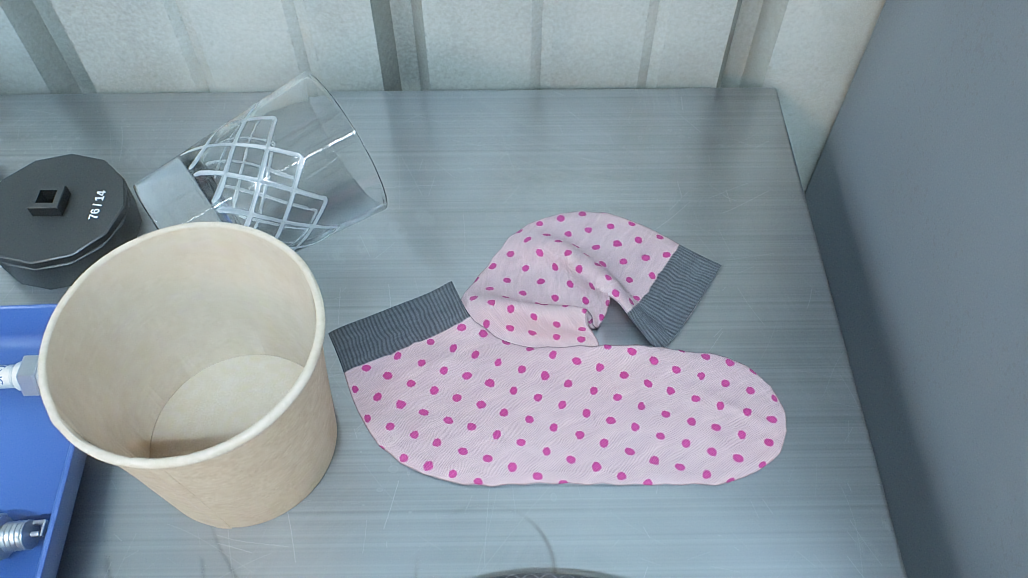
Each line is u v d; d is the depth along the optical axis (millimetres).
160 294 409
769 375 465
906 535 511
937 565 474
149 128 571
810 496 427
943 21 462
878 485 430
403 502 426
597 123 573
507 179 545
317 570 407
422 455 436
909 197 503
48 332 357
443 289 491
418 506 424
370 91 592
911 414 503
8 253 480
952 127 453
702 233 521
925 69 482
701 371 463
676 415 450
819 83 596
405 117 577
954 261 453
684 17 550
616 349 463
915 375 497
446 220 527
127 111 580
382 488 430
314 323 399
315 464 413
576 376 459
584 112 579
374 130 570
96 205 500
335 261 509
